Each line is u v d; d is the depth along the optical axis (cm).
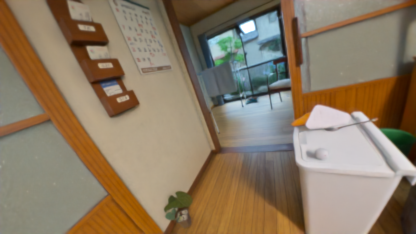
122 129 73.2
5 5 35.8
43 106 43.2
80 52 57.9
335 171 39.1
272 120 204.1
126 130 75.2
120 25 78.0
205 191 118.2
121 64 77.0
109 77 65.3
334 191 43.6
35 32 44.9
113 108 64.6
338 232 52.7
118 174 67.9
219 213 94.9
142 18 94.3
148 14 100.2
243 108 305.1
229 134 207.2
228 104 383.2
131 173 74.3
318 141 52.7
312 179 45.5
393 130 78.4
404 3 60.6
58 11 50.9
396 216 57.9
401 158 32.1
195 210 103.2
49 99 44.8
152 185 85.6
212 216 94.4
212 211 98.1
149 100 92.8
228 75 305.8
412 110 71.9
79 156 51.1
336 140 49.7
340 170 38.1
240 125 224.9
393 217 58.1
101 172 57.3
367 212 41.2
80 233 47.6
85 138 53.8
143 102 88.1
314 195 48.8
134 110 81.4
